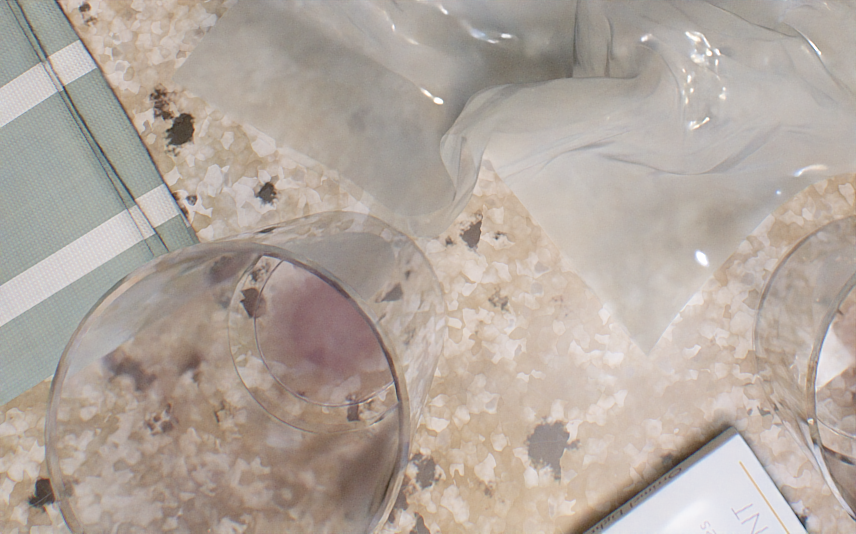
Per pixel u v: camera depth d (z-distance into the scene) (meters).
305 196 0.395
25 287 0.384
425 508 0.386
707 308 0.392
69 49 0.396
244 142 0.397
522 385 0.390
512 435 0.388
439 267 0.393
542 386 0.390
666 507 0.374
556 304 0.392
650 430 0.389
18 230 0.387
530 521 0.386
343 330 0.377
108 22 0.400
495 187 0.396
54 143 0.388
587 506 0.386
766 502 0.375
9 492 0.386
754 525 0.374
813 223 0.395
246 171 0.396
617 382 0.390
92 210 0.387
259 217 0.394
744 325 0.392
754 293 0.393
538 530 0.385
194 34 0.400
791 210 0.396
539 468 0.387
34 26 0.396
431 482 0.387
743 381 0.390
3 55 0.391
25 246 0.386
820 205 0.396
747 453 0.376
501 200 0.395
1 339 0.382
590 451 0.388
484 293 0.392
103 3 0.401
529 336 0.391
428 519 0.386
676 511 0.374
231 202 0.395
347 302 0.378
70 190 0.387
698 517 0.374
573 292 0.393
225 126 0.397
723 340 0.391
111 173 0.390
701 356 0.391
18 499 0.386
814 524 0.386
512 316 0.392
